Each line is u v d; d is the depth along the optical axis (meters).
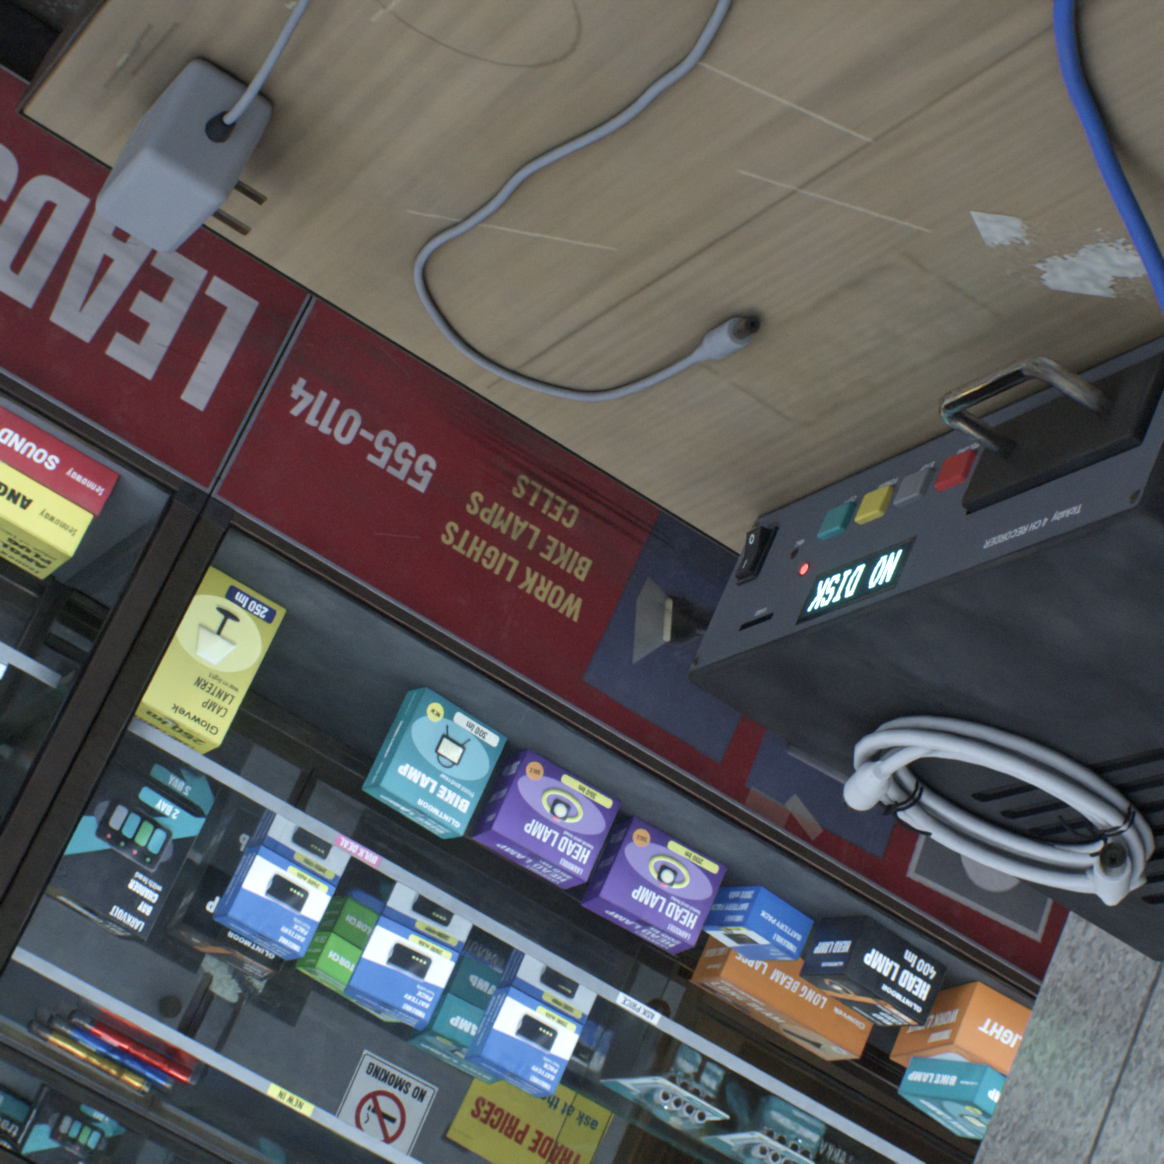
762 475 1.155
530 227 1.058
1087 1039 1.412
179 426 2.901
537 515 3.028
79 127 1.135
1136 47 0.826
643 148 0.980
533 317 1.118
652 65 0.934
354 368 2.980
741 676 1.136
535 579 3.015
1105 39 0.829
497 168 1.031
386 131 1.040
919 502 1.048
